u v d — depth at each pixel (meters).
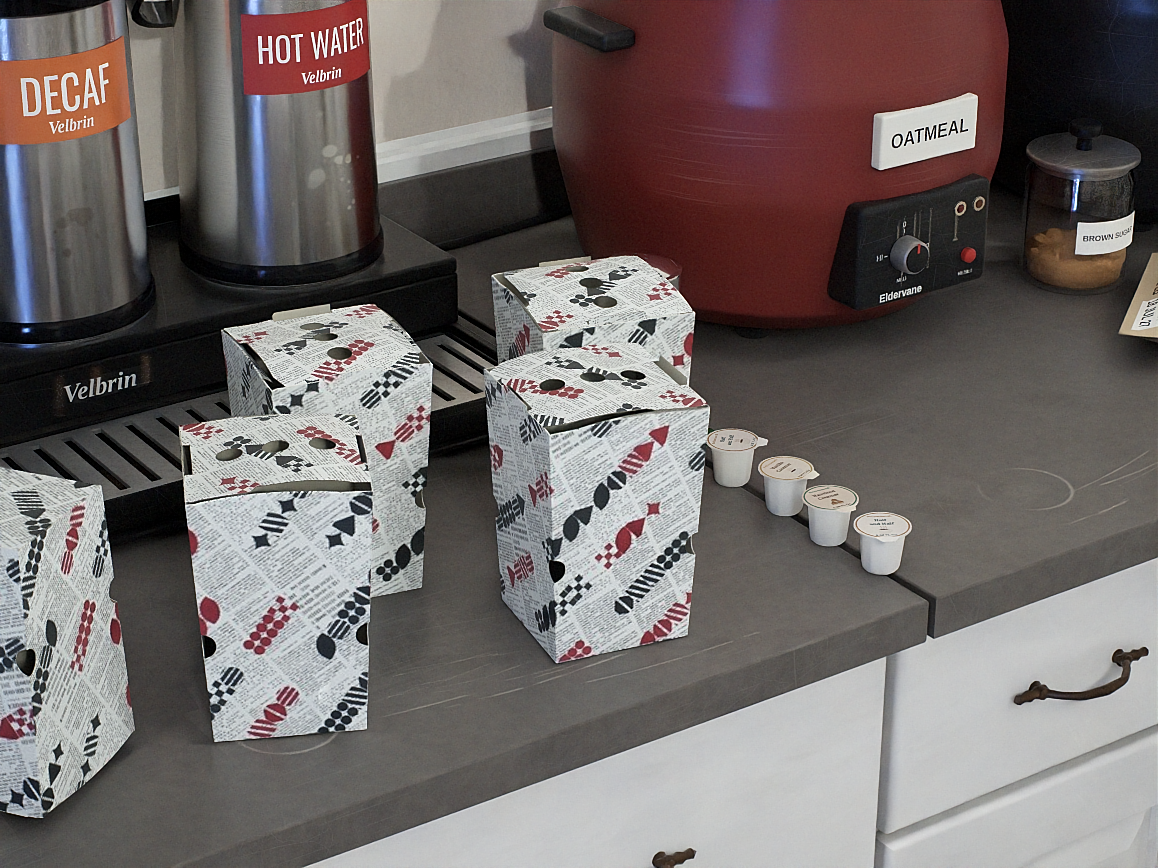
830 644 1.627
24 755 1.418
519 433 1.564
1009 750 1.810
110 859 1.409
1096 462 1.840
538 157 2.228
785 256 1.957
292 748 1.508
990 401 1.929
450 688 1.567
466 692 1.563
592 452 1.534
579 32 1.934
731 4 1.892
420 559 1.666
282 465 1.465
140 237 1.811
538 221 2.239
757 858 1.705
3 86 1.711
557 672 1.584
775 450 1.855
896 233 1.948
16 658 1.522
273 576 1.467
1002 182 2.284
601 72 1.958
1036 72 2.169
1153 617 1.847
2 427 1.772
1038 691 1.791
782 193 1.926
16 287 1.766
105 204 1.768
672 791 1.639
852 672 1.693
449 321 1.949
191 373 1.840
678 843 1.659
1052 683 1.811
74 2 1.653
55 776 1.435
